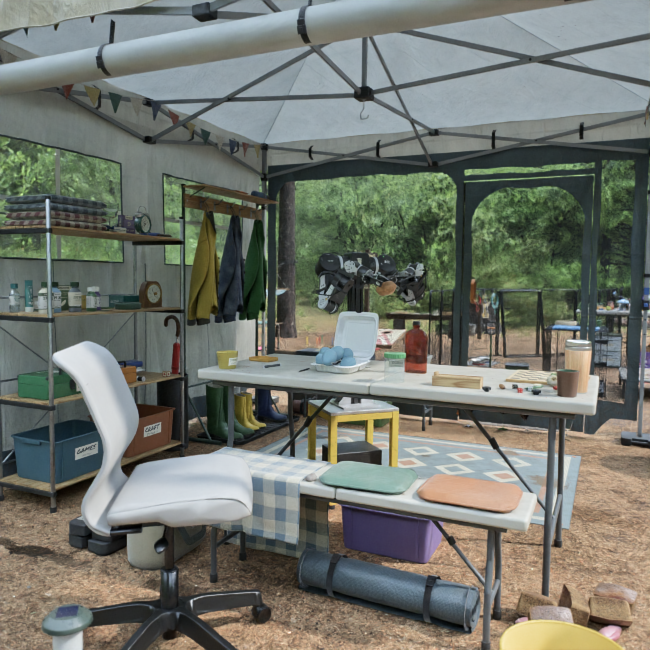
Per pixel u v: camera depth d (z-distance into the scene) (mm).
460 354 4848
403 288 3130
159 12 2156
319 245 5294
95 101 3562
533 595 2030
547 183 4514
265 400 4867
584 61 3844
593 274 4421
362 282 3108
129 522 1605
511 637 1509
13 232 2928
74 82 2351
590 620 2039
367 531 2530
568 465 3779
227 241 4537
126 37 3368
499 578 2043
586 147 4350
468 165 4737
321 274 3016
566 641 1536
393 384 2273
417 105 4552
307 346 10303
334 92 4566
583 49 2966
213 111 4531
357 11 1812
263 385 2498
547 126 4493
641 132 4250
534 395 2087
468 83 4204
